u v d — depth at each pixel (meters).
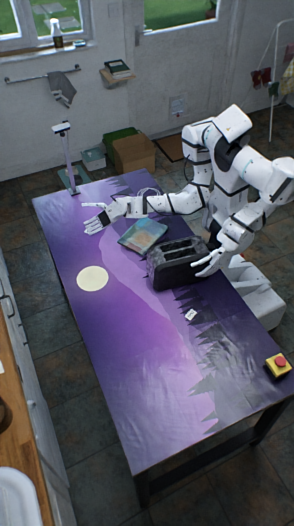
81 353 2.375
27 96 3.108
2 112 3.110
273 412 1.624
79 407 2.161
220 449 1.808
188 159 1.643
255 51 3.783
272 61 3.960
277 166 1.270
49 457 1.504
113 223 1.988
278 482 1.922
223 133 1.303
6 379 1.334
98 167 3.619
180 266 1.598
